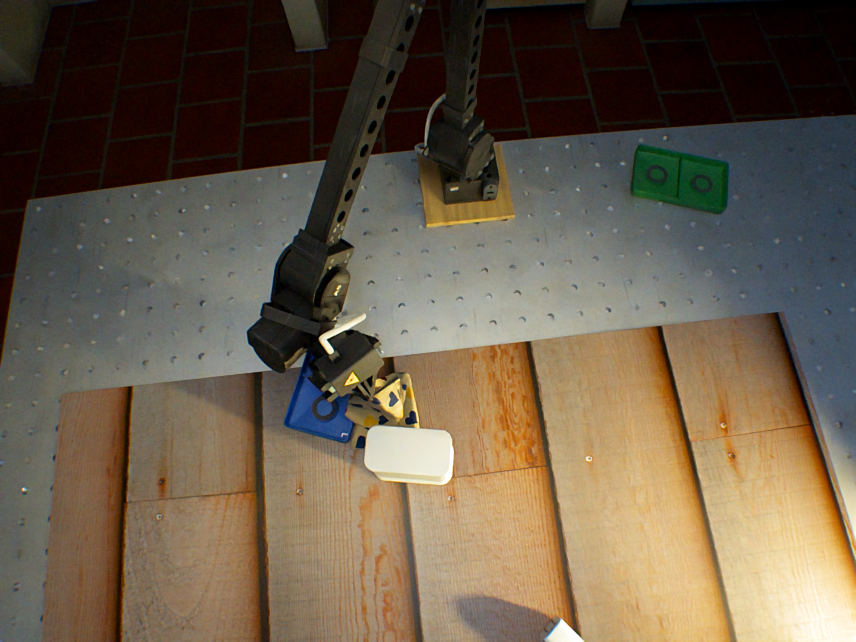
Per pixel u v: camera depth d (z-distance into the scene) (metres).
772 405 0.875
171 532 0.821
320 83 2.032
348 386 0.635
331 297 0.647
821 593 0.780
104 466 0.855
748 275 0.952
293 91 2.021
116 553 0.811
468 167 0.836
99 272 0.970
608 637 0.768
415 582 0.796
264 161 1.919
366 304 0.942
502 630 0.773
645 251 0.969
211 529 0.823
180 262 0.974
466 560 0.806
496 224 0.990
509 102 1.990
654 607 0.780
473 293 0.946
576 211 0.997
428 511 0.829
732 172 1.023
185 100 2.019
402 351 0.914
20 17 2.017
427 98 2.000
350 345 0.645
